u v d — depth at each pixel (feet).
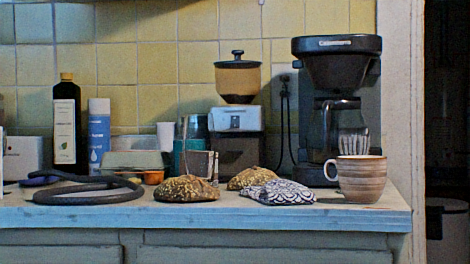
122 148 5.705
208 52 5.635
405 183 5.348
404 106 5.337
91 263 3.779
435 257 11.349
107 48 5.770
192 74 5.659
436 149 24.110
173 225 3.627
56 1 5.836
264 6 5.550
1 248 3.859
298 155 4.979
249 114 4.805
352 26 5.442
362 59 4.458
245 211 3.564
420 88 5.317
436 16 25.624
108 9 5.761
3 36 5.912
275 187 3.864
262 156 5.070
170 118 5.696
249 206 3.592
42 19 5.854
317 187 4.503
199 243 3.749
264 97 5.566
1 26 5.912
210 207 3.594
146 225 3.650
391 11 5.339
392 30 5.340
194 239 3.753
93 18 5.783
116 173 5.073
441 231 11.213
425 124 24.479
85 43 5.804
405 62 5.329
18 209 3.762
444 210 11.297
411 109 5.321
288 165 5.486
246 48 5.582
